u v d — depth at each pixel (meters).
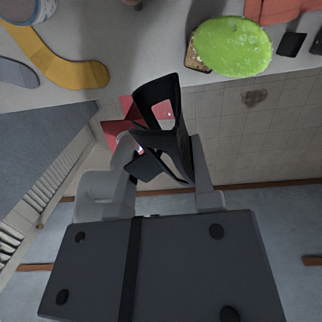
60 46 0.343
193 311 0.053
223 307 0.050
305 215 1.580
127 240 0.076
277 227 1.531
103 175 0.491
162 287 0.060
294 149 1.609
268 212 1.658
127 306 0.060
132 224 0.078
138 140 0.087
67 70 0.370
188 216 0.071
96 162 1.782
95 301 0.067
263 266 0.052
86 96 0.414
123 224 0.081
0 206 0.568
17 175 0.636
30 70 0.372
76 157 1.246
